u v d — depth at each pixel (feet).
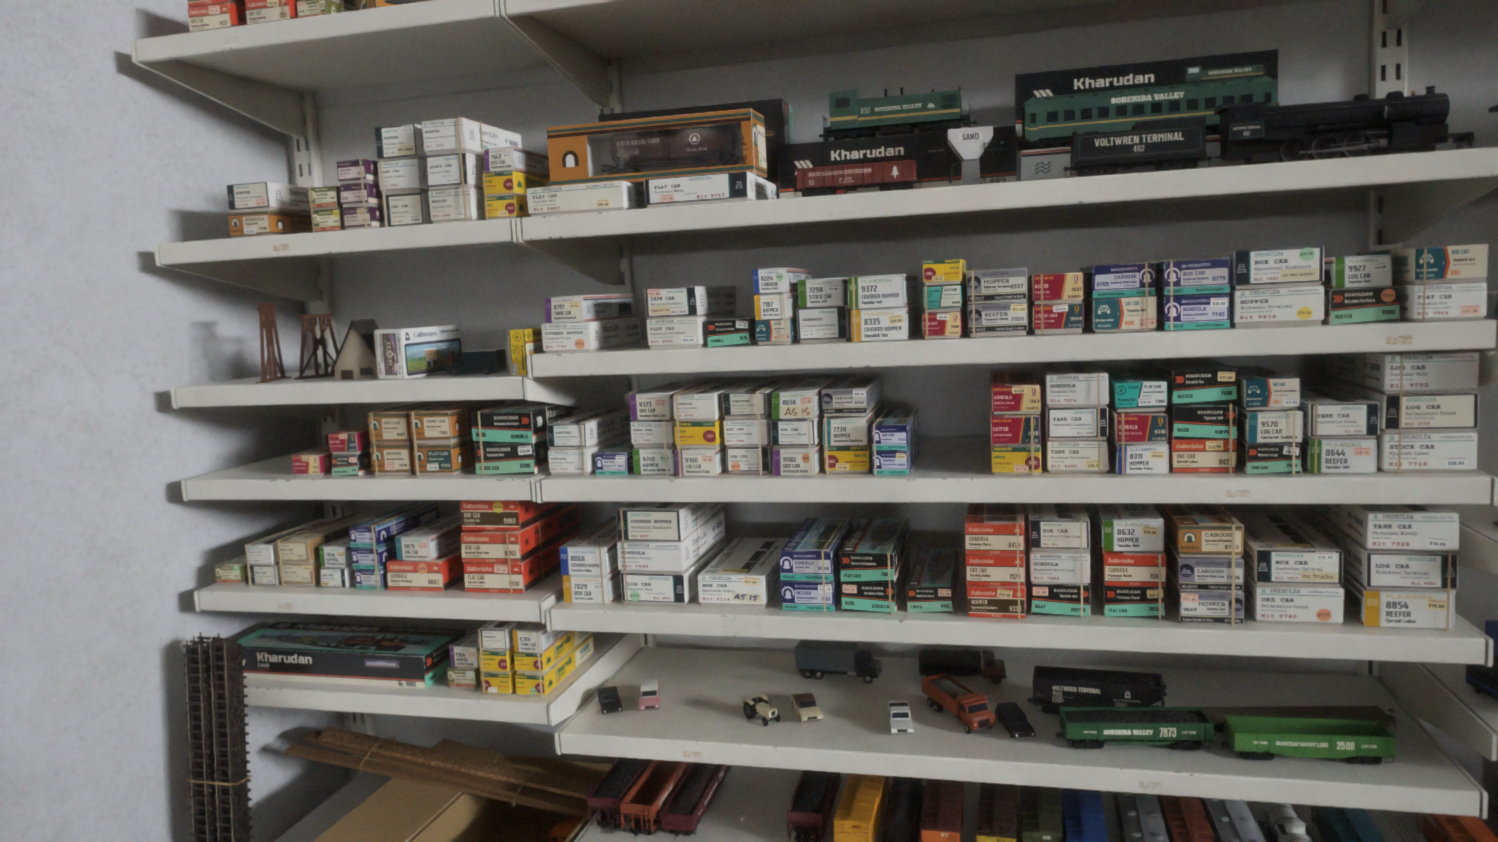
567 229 3.086
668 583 3.221
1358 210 3.332
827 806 3.392
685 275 3.914
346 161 3.289
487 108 4.027
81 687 3.278
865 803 3.302
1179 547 2.816
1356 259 2.660
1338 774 2.793
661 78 3.841
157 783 3.561
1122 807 3.196
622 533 3.227
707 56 3.789
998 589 2.950
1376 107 2.584
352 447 3.435
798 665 3.670
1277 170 2.599
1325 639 2.710
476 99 4.033
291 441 4.262
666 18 3.318
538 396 3.258
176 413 3.675
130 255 3.495
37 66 3.171
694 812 3.406
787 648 4.002
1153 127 2.698
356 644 3.641
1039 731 3.150
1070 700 3.219
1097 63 3.468
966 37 3.560
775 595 3.293
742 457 3.122
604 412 3.511
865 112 3.324
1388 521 2.697
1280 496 2.693
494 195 3.203
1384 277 2.648
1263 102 2.637
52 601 3.184
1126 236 3.514
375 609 3.421
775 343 3.034
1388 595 2.721
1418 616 2.707
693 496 3.094
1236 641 2.765
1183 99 2.881
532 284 4.073
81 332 3.303
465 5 3.076
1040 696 3.415
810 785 3.474
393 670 3.517
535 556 3.444
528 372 3.173
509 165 3.183
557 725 4.295
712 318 3.217
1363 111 2.590
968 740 3.112
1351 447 2.689
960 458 3.229
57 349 3.218
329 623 4.292
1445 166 2.508
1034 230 3.584
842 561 3.066
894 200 2.840
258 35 3.259
